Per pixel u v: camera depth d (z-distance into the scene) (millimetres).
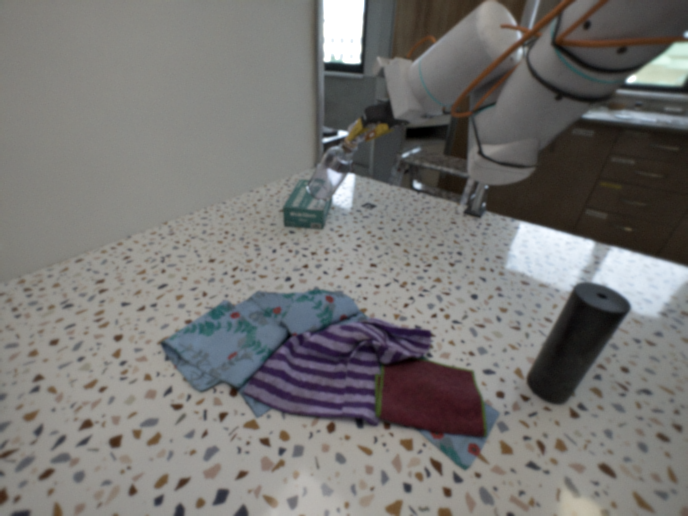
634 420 492
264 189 1224
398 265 823
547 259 863
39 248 759
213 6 884
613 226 2074
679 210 1876
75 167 761
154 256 831
